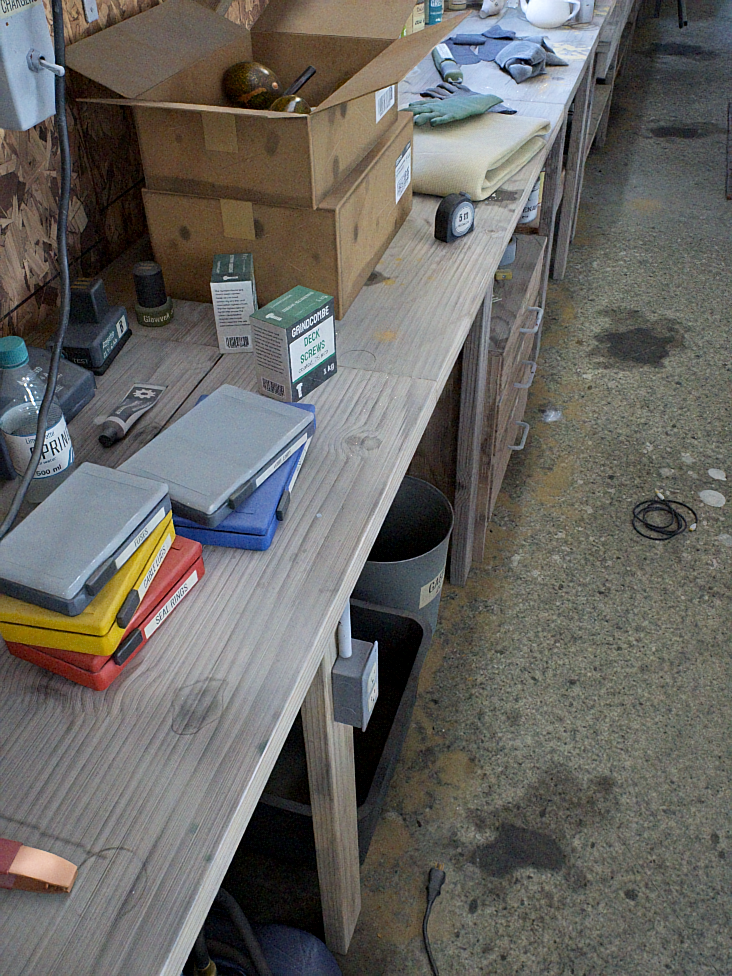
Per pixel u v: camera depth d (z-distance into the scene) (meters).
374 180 1.389
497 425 2.041
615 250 3.670
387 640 1.880
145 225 1.611
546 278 2.848
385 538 2.152
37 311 1.360
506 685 1.997
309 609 0.900
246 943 1.436
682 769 1.826
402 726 1.777
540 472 2.572
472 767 1.839
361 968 1.542
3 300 1.282
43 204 1.329
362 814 1.491
